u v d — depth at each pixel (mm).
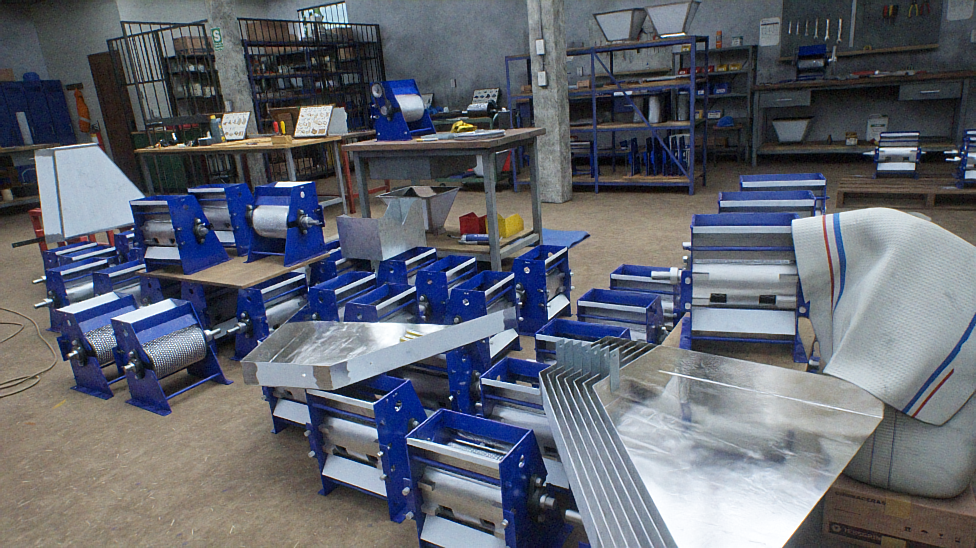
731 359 1539
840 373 1397
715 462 1264
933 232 1350
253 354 1888
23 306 4146
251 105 8138
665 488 1199
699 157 8111
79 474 2126
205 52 9879
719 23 7539
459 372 1993
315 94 9129
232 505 1890
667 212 5241
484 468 1468
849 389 1391
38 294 4405
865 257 1467
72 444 2326
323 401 1853
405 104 3947
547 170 5967
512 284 2708
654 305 2230
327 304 2705
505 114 4013
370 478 1787
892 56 6765
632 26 5809
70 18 9801
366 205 4120
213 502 1912
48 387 2845
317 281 3227
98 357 2698
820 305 1582
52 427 2469
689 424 1406
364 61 10451
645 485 1095
